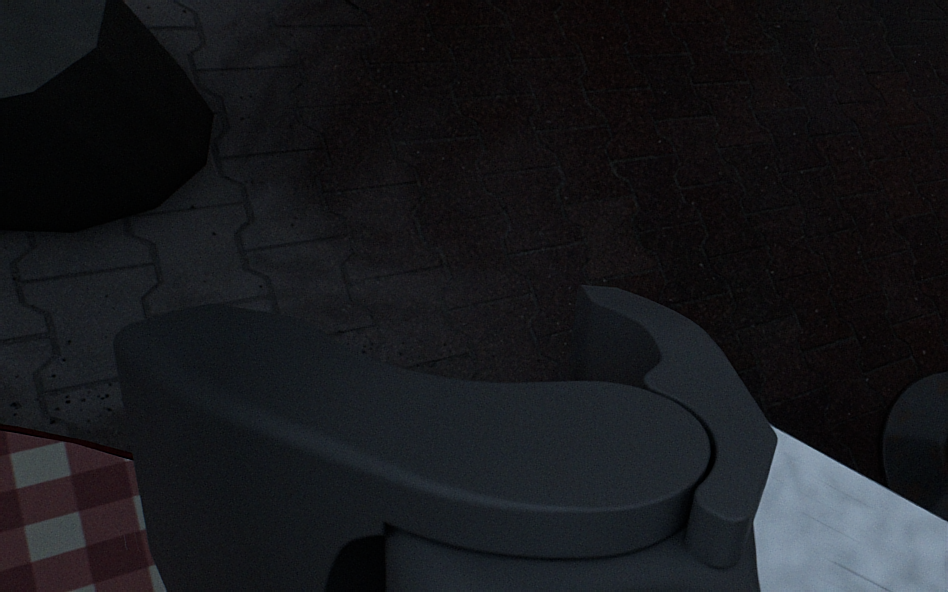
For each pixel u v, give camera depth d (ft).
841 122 6.397
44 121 3.182
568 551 0.360
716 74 5.950
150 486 0.429
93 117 3.350
